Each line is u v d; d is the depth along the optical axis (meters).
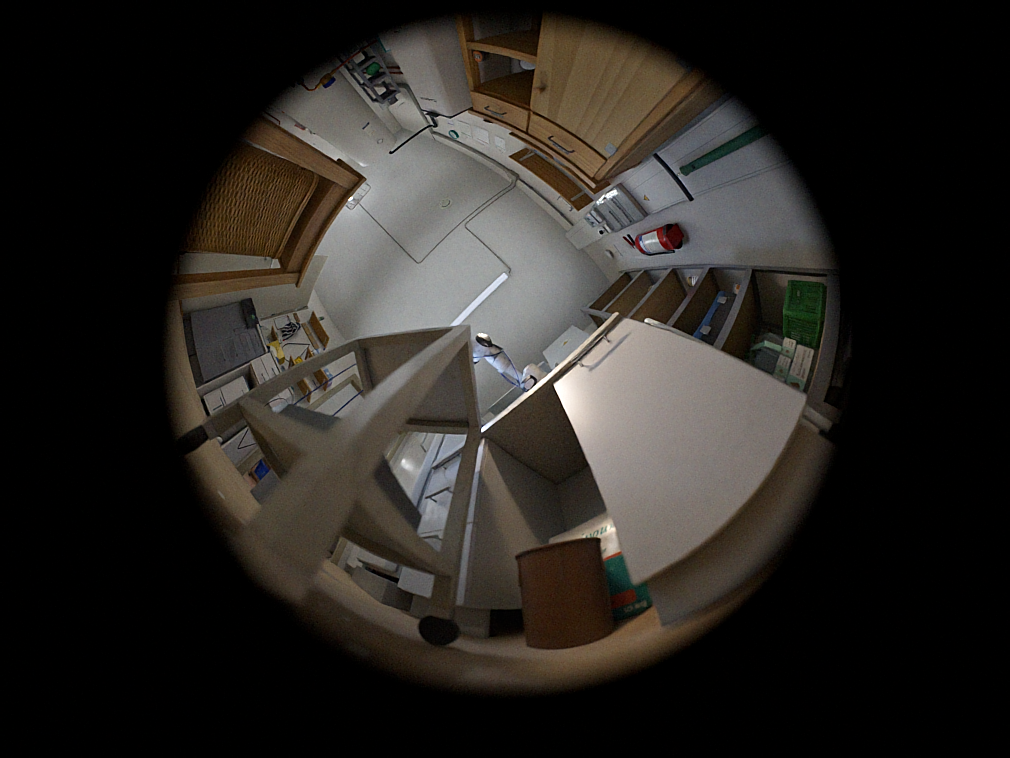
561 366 0.776
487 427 0.846
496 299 2.258
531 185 1.606
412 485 0.779
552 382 0.783
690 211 0.464
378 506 0.114
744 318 0.365
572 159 0.485
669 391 0.322
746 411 0.121
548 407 0.813
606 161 0.383
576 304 2.266
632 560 0.116
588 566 0.190
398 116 0.917
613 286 1.650
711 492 0.104
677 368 0.337
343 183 0.357
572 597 0.121
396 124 1.127
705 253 0.570
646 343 0.492
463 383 0.664
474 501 0.510
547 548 0.258
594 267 2.139
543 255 2.118
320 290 2.136
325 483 0.066
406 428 0.721
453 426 0.717
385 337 0.622
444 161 1.693
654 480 0.214
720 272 0.534
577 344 1.628
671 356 0.376
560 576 0.179
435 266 2.145
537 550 0.262
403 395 0.212
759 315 0.334
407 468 1.064
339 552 0.461
